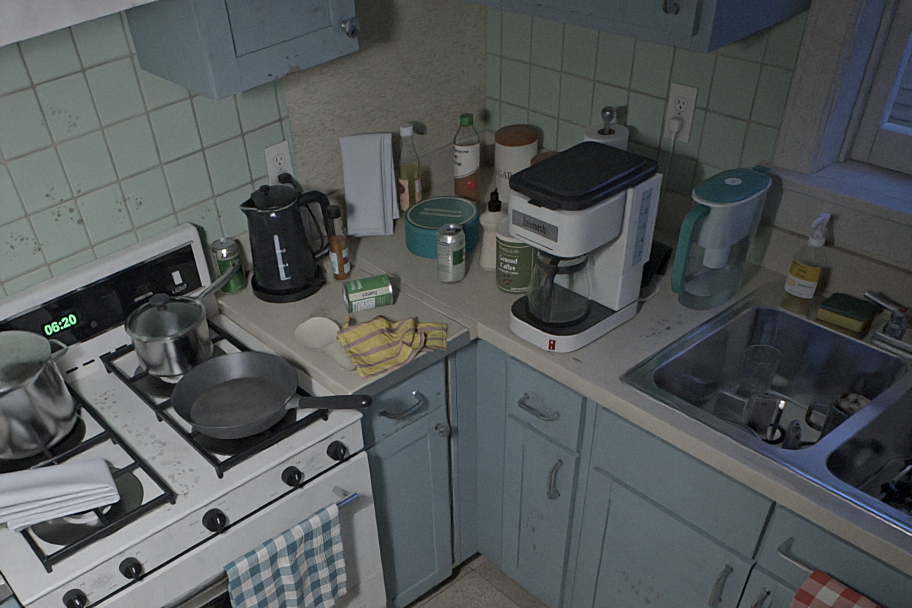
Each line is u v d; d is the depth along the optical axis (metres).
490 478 2.201
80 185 1.744
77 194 1.750
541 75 2.095
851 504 1.353
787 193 1.741
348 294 1.852
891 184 1.626
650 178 1.580
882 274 1.667
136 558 1.538
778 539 1.491
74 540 1.517
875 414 1.492
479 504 2.319
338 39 1.589
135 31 1.622
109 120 1.709
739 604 1.676
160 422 1.740
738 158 1.797
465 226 1.990
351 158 2.065
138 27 1.604
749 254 1.730
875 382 1.656
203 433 1.623
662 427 1.548
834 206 1.678
